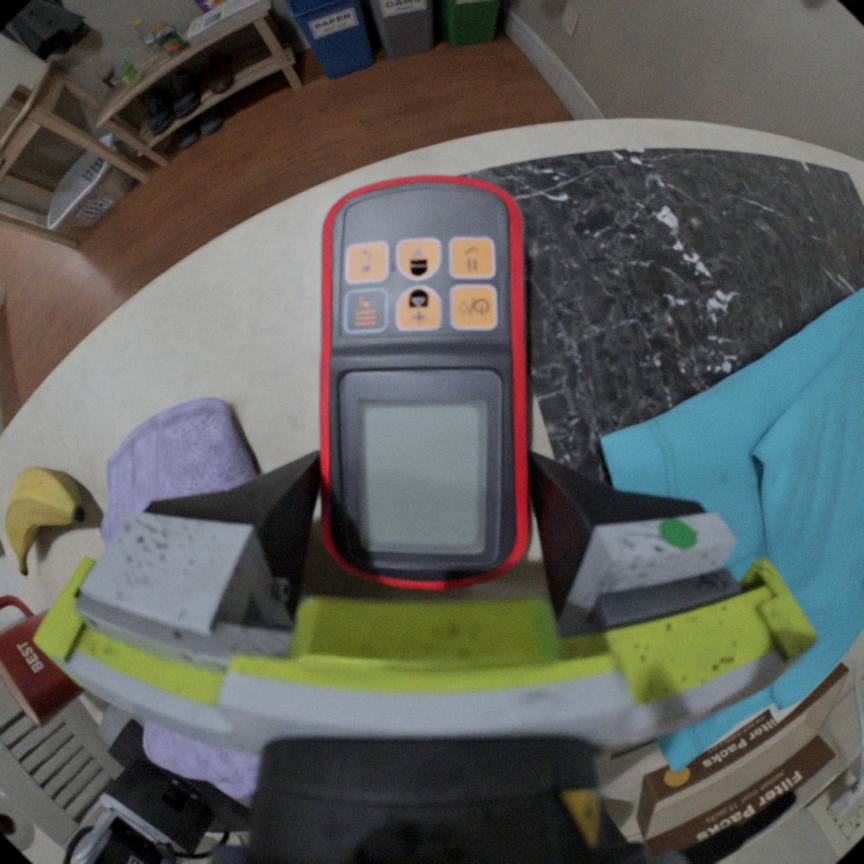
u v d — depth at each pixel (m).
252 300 0.148
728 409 0.122
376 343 0.118
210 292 0.149
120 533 0.066
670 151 0.127
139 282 1.070
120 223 1.054
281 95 0.971
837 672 0.122
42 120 0.349
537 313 0.140
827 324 0.120
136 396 0.156
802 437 0.115
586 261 0.137
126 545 0.063
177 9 0.411
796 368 0.120
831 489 0.120
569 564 0.089
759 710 0.135
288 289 0.147
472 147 0.136
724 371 0.137
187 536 0.069
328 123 0.979
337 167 0.996
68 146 0.689
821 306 0.127
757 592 0.064
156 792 0.133
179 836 0.108
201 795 0.156
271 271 0.146
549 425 0.144
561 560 0.095
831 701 0.121
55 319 1.117
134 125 0.852
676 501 0.087
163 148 1.012
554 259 0.138
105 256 1.071
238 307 0.149
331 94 0.964
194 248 1.046
